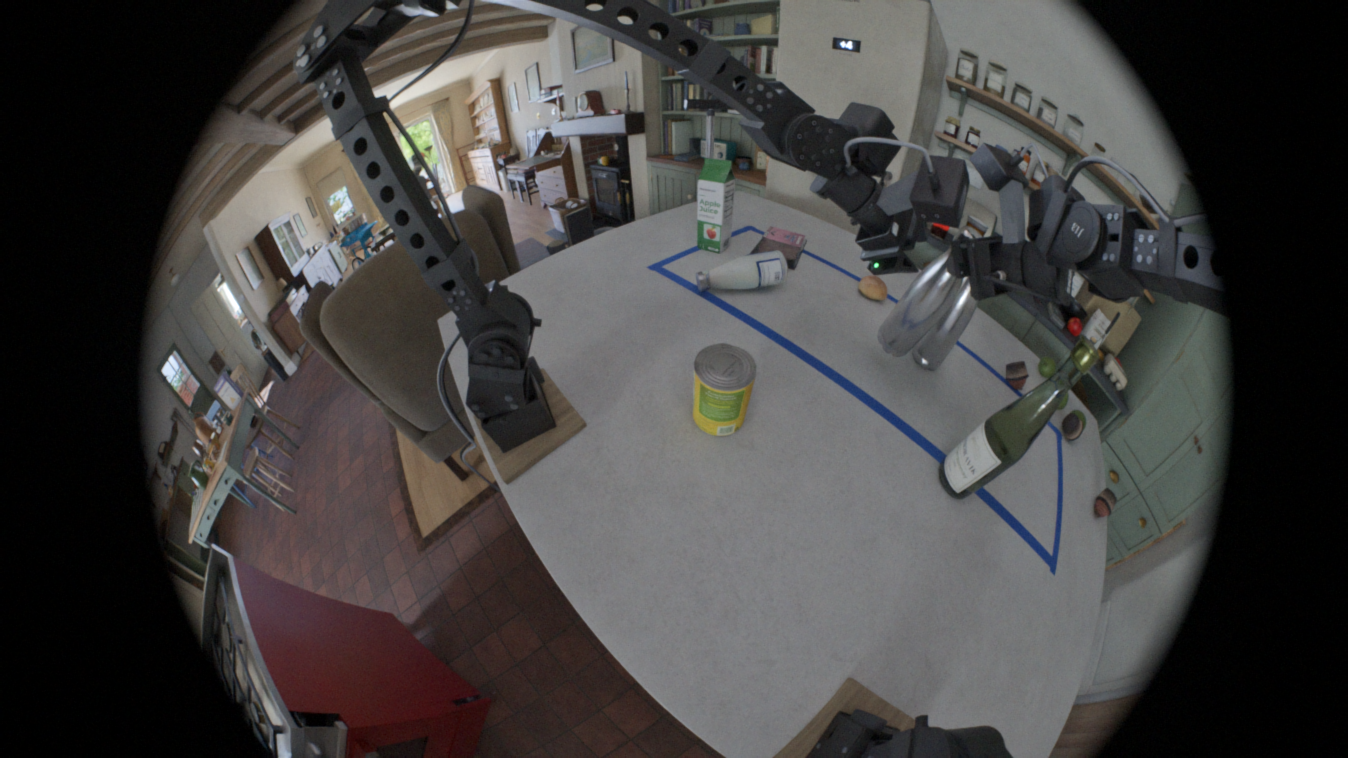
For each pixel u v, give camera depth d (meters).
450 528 1.075
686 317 0.582
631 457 0.404
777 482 0.380
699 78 0.166
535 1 0.081
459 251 0.224
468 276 0.244
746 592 0.296
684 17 1.098
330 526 0.924
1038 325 0.669
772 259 0.587
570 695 0.713
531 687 0.710
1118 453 0.390
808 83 0.780
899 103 0.610
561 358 0.519
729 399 0.357
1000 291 0.228
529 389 0.374
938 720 0.146
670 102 1.685
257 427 0.774
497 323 0.280
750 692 0.223
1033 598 0.204
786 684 0.225
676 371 0.497
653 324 0.570
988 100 0.496
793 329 0.562
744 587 0.300
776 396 0.465
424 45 0.936
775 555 0.322
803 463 0.395
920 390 0.470
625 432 0.428
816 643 0.252
